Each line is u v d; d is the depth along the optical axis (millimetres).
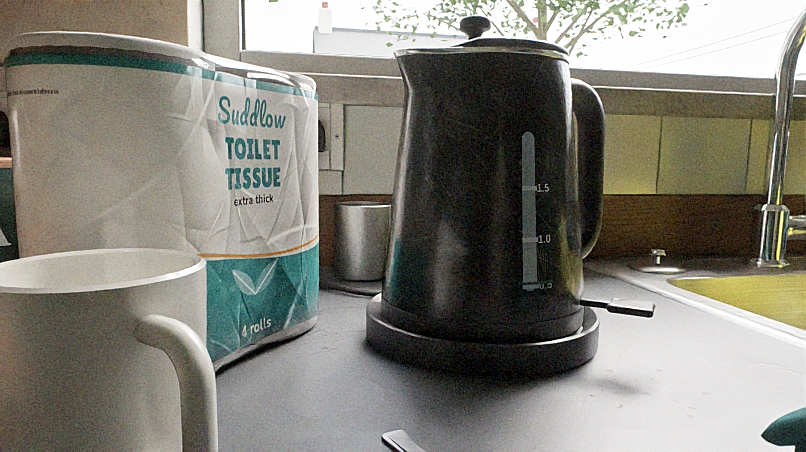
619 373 355
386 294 402
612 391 327
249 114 350
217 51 757
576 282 378
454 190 354
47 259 233
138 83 278
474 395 319
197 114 306
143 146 283
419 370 356
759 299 674
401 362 369
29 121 274
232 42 760
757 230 720
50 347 178
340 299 530
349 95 660
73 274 242
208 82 313
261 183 364
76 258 243
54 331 178
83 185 275
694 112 762
